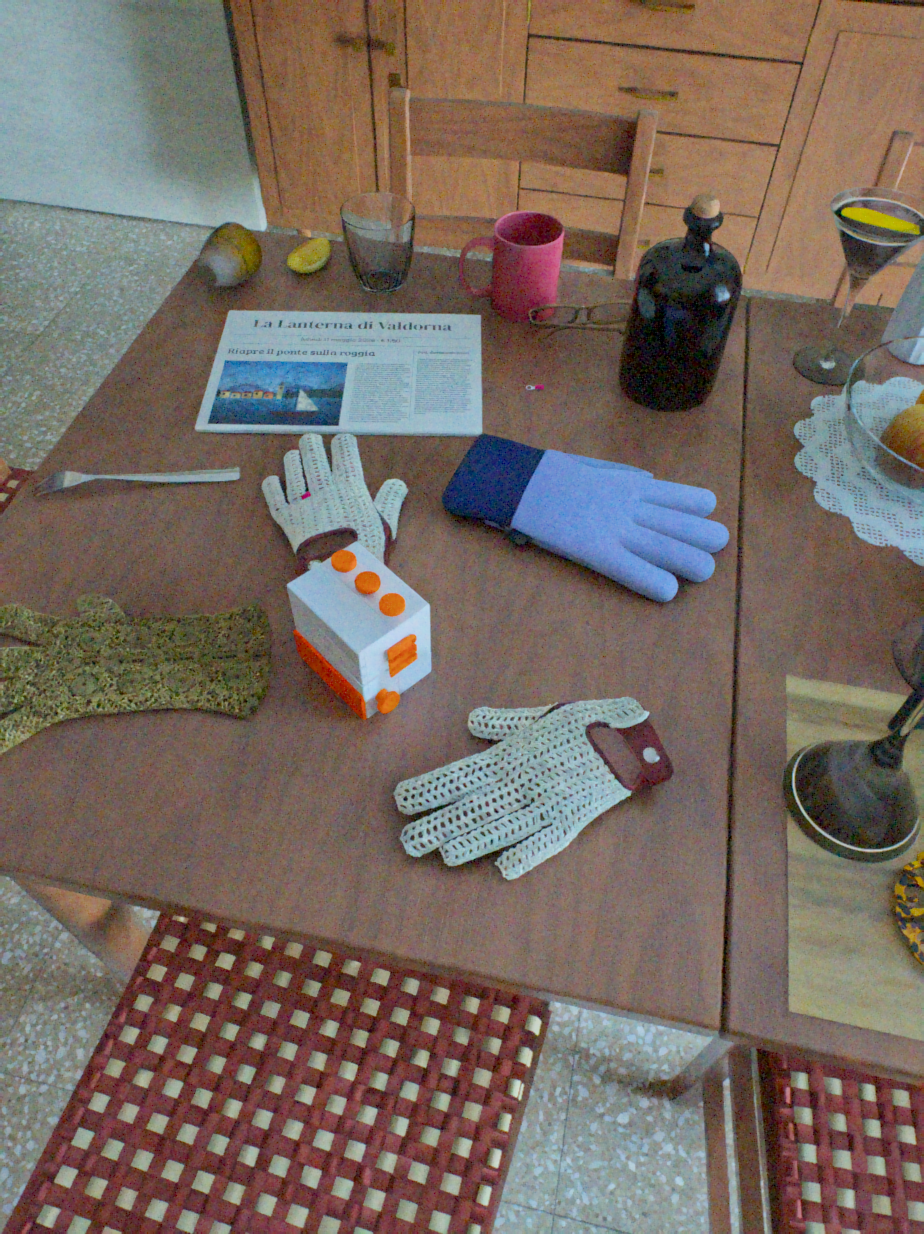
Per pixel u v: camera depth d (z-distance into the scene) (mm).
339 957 907
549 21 1845
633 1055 1278
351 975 897
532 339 1046
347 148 2137
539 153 1301
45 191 2680
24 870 639
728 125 1925
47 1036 1278
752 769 700
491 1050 855
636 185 1288
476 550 838
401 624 669
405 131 1285
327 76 2019
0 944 1357
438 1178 789
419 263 1143
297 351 1012
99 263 2530
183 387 979
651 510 825
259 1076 837
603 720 689
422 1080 839
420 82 1987
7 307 2389
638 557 800
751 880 644
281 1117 817
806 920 625
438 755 702
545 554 836
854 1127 820
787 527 864
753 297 1110
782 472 912
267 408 949
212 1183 784
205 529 848
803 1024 584
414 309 1080
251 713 722
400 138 1293
